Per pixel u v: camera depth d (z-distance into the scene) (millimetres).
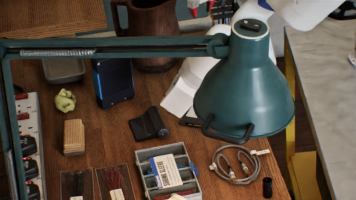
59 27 1580
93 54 1415
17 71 2311
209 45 1331
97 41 1411
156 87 2213
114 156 2015
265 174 1932
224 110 1322
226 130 1329
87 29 1591
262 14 1868
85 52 1416
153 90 2204
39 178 1908
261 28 1301
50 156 2031
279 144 3183
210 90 1339
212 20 2440
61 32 1586
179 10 2489
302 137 3205
